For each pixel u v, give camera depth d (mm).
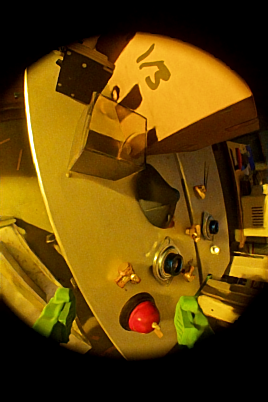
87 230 184
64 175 173
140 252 234
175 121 152
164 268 242
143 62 152
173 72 129
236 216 782
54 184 164
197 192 354
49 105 164
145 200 225
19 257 544
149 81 159
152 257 249
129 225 226
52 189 162
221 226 481
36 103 153
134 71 170
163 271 240
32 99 149
